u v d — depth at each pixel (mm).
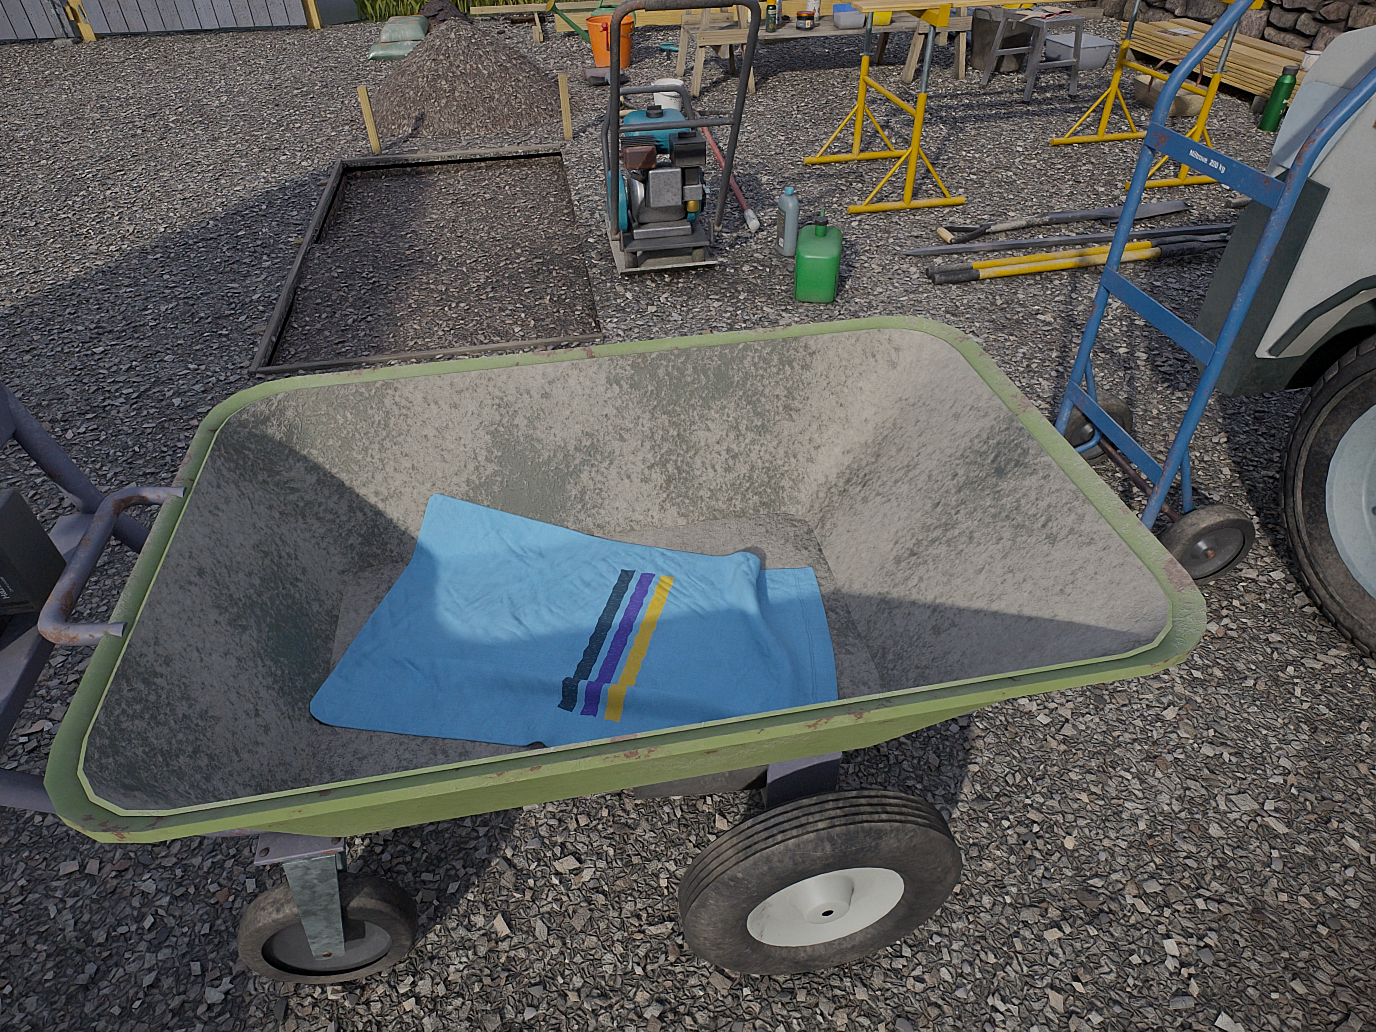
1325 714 1565
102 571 1913
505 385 1215
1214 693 1603
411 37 5807
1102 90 4871
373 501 1227
